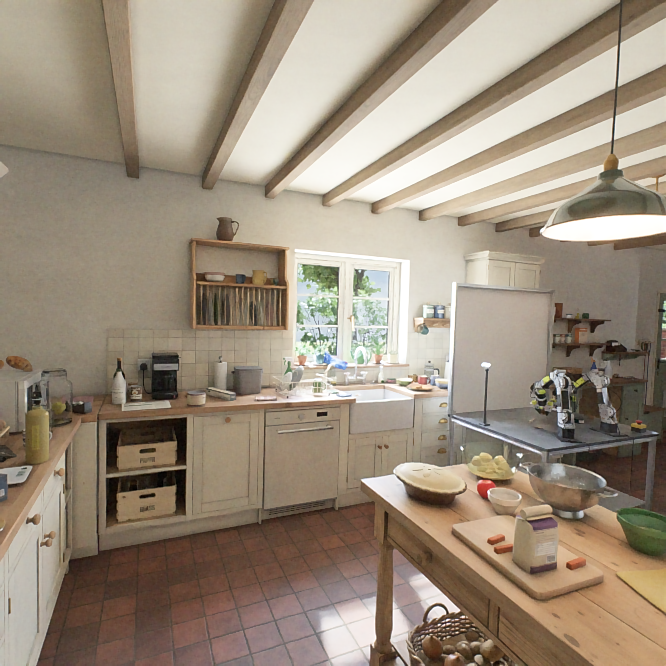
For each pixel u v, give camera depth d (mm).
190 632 1994
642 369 5815
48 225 2871
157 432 3110
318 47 1649
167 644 1918
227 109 2176
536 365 3810
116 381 2760
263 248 3366
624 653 817
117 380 2763
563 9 1411
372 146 2594
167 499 2781
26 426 1674
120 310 3083
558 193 3272
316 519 3131
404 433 3500
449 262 4318
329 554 2678
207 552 2660
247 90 1811
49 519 1876
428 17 1453
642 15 1310
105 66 1822
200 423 2803
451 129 2134
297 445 3092
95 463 2460
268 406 2953
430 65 1745
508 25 1495
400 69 1626
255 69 1657
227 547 2723
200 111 2206
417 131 2367
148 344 3167
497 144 2501
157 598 2222
